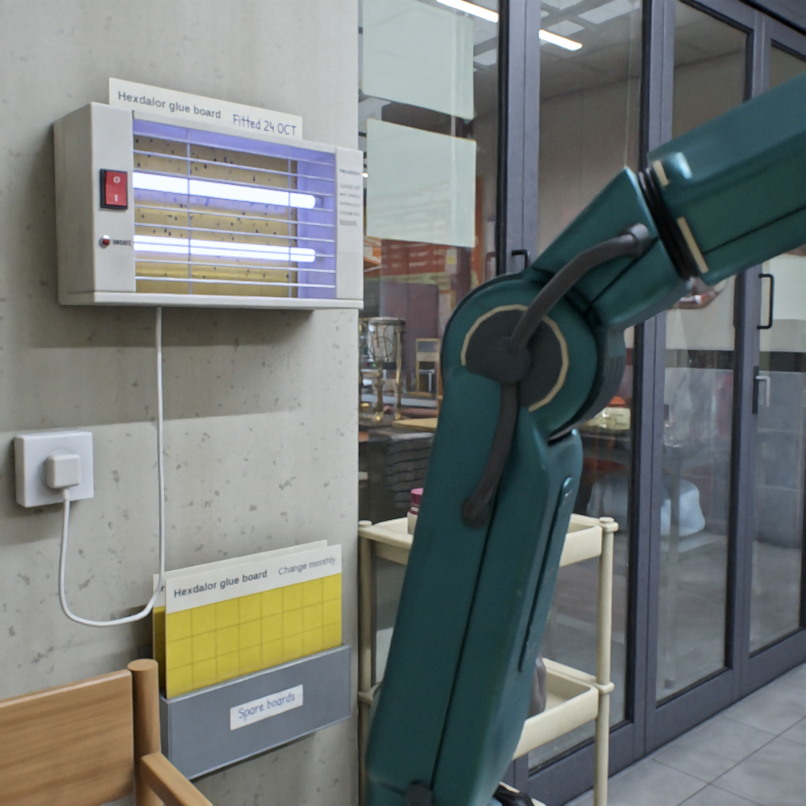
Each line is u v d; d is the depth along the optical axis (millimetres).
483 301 302
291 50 1264
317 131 1303
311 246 1237
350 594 1401
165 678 1150
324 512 1355
